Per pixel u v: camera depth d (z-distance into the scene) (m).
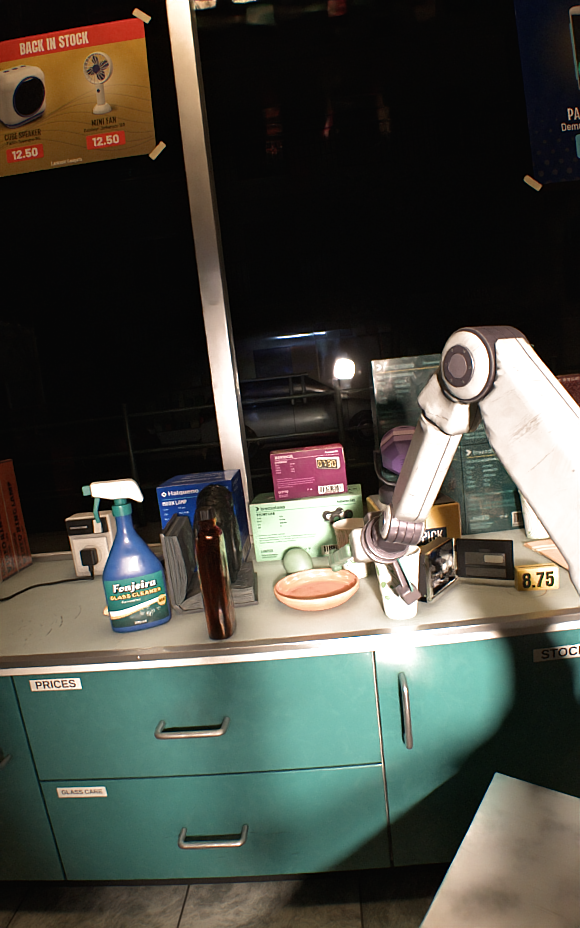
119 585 0.851
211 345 1.319
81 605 1.017
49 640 0.862
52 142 1.288
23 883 0.946
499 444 0.435
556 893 0.516
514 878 0.541
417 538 0.614
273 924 0.839
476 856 0.575
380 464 1.199
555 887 0.523
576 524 0.376
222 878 0.926
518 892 0.524
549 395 0.400
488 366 0.427
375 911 0.844
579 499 0.371
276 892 0.901
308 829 0.835
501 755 0.804
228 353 1.321
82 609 0.994
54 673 0.807
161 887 0.931
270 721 0.807
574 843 0.573
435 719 0.798
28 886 0.947
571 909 0.496
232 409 1.341
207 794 0.831
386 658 0.785
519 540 1.121
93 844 0.855
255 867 0.851
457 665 0.783
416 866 0.909
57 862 0.864
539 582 0.850
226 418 1.345
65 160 1.294
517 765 0.806
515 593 0.852
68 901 0.912
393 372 1.156
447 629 0.761
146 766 0.827
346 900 0.871
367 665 0.787
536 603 0.805
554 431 0.383
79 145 1.287
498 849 0.581
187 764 0.824
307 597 0.919
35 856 0.864
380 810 0.826
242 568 1.048
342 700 0.797
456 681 0.787
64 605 1.025
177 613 0.931
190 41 1.211
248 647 0.774
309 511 1.159
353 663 0.787
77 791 0.839
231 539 0.943
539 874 0.541
